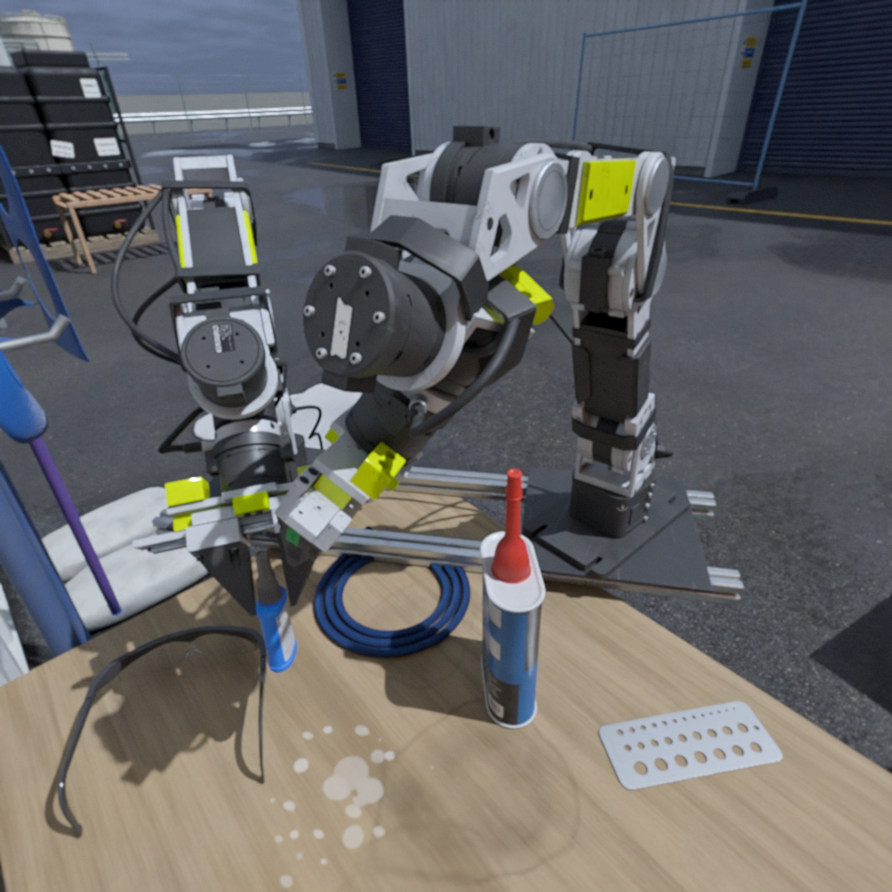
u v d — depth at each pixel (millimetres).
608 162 398
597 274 520
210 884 484
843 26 8316
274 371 509
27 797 550
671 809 518
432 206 316
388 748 572
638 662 646
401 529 853
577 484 757
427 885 476
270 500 504
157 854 504
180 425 524
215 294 512
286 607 503
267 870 490
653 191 465
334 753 570
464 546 774
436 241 296
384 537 795
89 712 620
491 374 307
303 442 864
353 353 284
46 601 743
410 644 671
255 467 506
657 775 541
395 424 367
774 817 512
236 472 503
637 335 569
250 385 469
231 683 641
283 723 598
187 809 533
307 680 640
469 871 483
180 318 508
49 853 510
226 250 607
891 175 8443
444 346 315
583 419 684
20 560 704
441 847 498
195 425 2917
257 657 669
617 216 442
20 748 591
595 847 495
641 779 538
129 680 651
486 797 530
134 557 1935
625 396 621
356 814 522
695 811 517
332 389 3206
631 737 572
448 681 632
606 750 562
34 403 780
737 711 593
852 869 480
